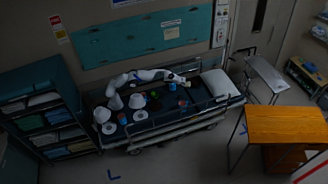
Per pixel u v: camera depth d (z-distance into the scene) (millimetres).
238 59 3117
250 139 1690
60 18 1740
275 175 2234
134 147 2436
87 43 2016
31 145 2167
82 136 2328
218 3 2185
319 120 1723
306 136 1612
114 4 1856
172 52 2547
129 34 2123
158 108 2338
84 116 2328
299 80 3325
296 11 2752
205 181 2330
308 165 2248
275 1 2495
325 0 2582
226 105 2276
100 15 1889
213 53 2801
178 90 2570
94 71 2339
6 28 1575
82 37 1948
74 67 2197
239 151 2595
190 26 2310
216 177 2354
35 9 1578
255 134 1722
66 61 2103
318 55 2986
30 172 2192
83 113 2323
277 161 1947
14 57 1802
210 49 2730
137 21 2049
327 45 2757
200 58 2636
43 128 2005
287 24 2930
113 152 2740
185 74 2909
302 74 3504
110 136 2113
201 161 2552
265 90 3416
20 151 2136
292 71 3492
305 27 3100
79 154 2514
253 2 2398
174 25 2232
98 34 1994
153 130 2242
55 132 2295
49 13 1663
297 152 1981
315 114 1786
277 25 2865
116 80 2067
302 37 3246
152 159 2632
